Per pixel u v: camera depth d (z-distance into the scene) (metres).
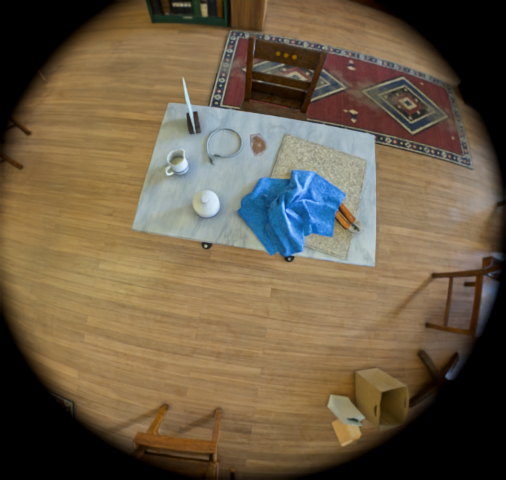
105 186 1.626
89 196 1.604
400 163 1.773
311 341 1.439
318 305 1.494
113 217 1.575
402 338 1.458
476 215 1.703
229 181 0.900
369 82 1.958
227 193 0.888
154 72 1.889
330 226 0.861
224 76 1.893
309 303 1.495
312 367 1.401
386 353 1.432
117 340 1.389
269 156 0.932
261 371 1.386
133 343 1.390
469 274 1.236
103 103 1.797
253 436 1.285
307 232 0.833
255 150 0.935
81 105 1.789
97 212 1.579
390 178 1.736
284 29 2.083
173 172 0.872
